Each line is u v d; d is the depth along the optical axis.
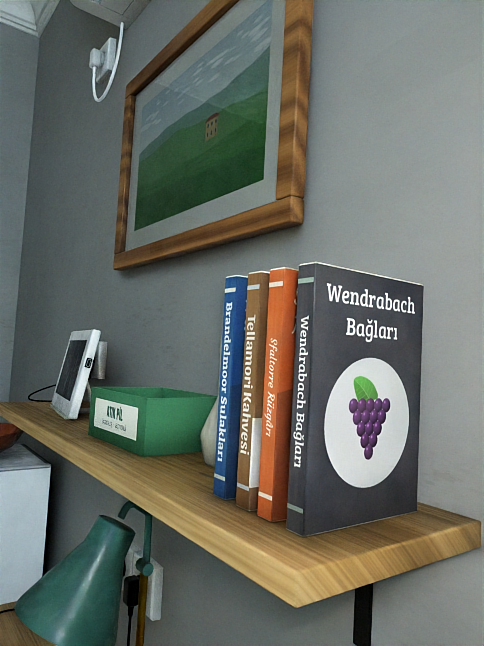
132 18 1.167
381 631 0.493
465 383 0.444
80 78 1.498
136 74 1.138
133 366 1.018
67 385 0.949
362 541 0.358
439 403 0.463
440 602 0.446
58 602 0.553
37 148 1.880
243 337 0.454
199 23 0.825
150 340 0.965
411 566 0.365
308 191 0.634
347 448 0.386
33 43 1.999
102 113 1.307
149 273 0.994
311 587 0.307
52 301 1.541
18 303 1.921
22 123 1.968
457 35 0.480
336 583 0.319
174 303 0.898
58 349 1.448
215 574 0.727
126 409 0.644
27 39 1.986
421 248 0.493
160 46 1.043
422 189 0.497
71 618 0.546
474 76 0.462
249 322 0.431
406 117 0.520
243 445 0.423
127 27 1.200
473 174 0.455
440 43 0.495
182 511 0.413
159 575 0.846
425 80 0.505
